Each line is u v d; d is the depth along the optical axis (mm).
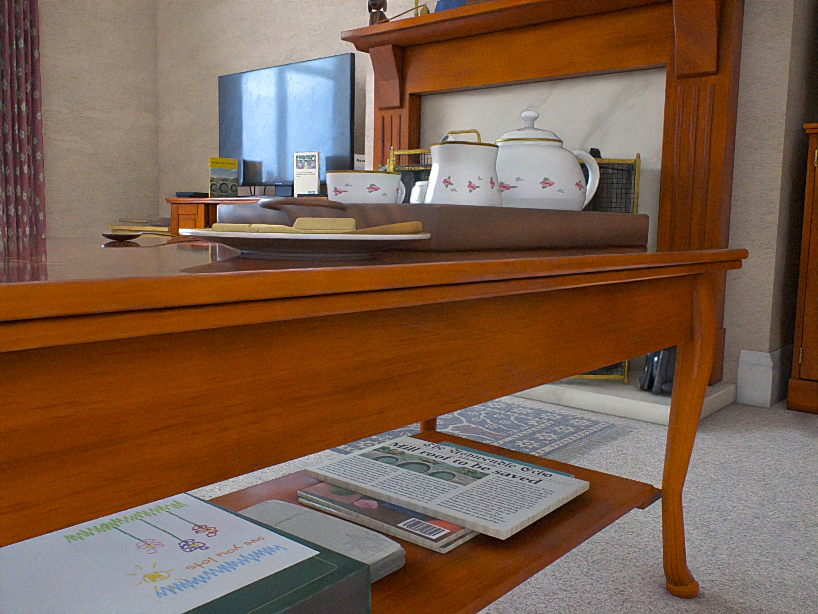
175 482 375
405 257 517
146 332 317
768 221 1981
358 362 470
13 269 333
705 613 927
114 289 298
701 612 929
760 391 2006
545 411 1884
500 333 592
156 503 717
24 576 567
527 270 535
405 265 437
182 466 378
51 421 325
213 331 385
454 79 2498
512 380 612
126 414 352
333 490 885
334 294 401
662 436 1703
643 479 1412
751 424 1823
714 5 1904
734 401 2046
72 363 330
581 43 2196
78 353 331
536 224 740
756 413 1932
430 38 2491
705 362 924
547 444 1602
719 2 1921
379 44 2614
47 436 324
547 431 1703
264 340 411
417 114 2672
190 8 4162
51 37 3941
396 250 635
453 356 546
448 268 465
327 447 455
